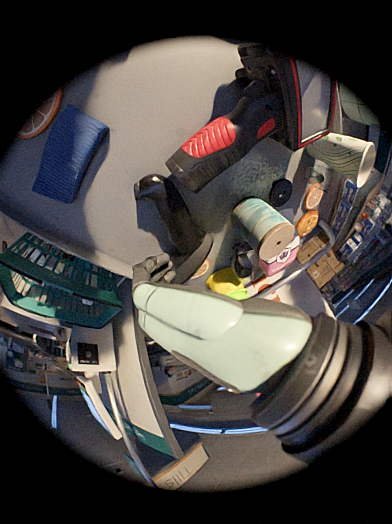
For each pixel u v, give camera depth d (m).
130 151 0.091
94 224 0.135
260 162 0.142
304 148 0.122
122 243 0.179
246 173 0.153
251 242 0.176
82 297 0.238
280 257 0.303
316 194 0.209
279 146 0.121
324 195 0.227
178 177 0.097
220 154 0.086
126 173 0.108
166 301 0.054
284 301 0.442
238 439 0.841
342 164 0.078
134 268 0.099
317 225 0.336
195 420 1.840
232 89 0.053
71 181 0.073
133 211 0.149
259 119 0.061
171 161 0.093
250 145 0.086
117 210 0.138
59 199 0.077
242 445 0.660
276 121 0.062
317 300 0.364
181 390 3.170
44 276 0.157
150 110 0.062
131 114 0.058
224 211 0.199
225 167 0.103
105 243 0.166
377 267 2.756
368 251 3.026
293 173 0.164
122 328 0.596
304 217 0.265
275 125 0.067
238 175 0.154
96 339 0.409
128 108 0.051
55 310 0.280
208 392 3.885
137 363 0.438
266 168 0.151
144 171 0.115
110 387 0.313
